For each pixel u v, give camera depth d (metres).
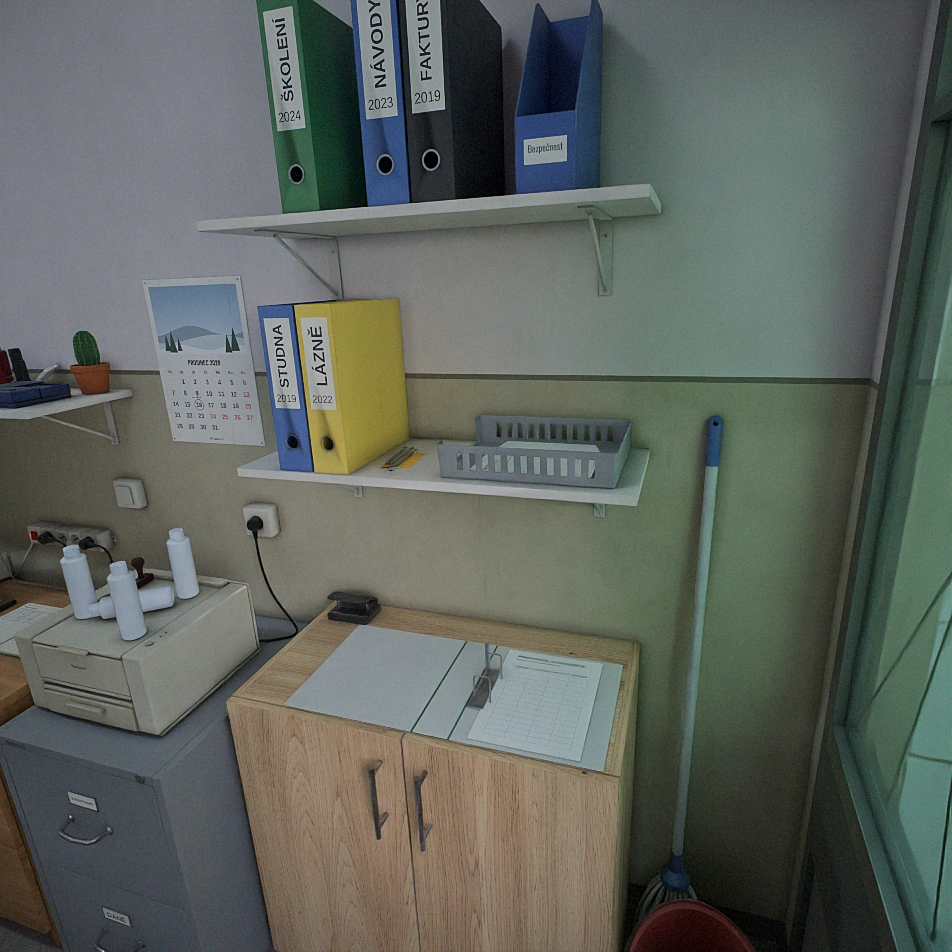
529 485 1.092
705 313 1.177
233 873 1.425
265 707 1.256
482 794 1.132
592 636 1.455
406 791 1.201
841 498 1.200
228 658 1.488
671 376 1.231
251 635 1.564
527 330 1.295
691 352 1.206
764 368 1.173
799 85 1.028
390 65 0.943
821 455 1.188
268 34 0.987
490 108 1.103
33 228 1.626
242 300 1.489
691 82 1.074
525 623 1.513
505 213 1.025
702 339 1.193
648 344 1.227
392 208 1.003
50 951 1.596
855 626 1.132
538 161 0.945
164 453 1.719
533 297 1.270
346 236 1.358
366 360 1.233
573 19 1.086
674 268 1.171
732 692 1.395
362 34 0.942
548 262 1.240
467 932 1.259
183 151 1.421
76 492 1.879
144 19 1.355
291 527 1.655
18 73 1.498
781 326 1.143
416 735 1.163
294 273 1.426
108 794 1.270
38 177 1.572
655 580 1.372
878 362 1.078
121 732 1.332
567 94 1.124
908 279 0.949
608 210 1.043
